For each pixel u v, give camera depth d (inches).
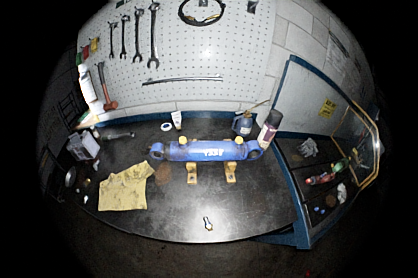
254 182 15.10
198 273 22.26
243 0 5.88
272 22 9.04
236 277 21.01
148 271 18.04
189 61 16.06
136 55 11.49
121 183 12.04
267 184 14.88
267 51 14.42
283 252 26.66
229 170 15.11
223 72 18.30
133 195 11.94
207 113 24.59
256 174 16.05
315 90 17.57
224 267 24.82
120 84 16.03
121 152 16.76
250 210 12.26
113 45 8.41
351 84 13.03
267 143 17.92
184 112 23.81
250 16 8.88
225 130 22.78
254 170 16.53
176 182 14.36
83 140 11.10
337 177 17.52
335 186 15.72
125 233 27.65
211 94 21.86
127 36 8.45
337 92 16.00
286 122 25.79
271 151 19.58
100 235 20.38
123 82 15.95
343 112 21.08
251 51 14.82
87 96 13.00
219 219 11.43
